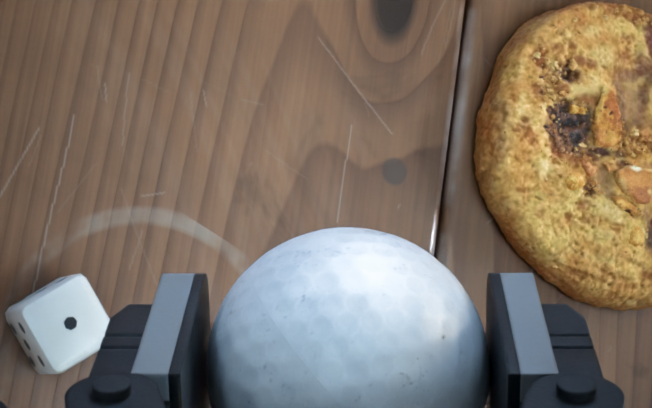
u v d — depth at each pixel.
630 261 0.417
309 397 0.211
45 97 0.369
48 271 0.365
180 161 0.382
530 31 0.416
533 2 0.429
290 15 0.398
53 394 0.363
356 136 0.402
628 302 0.422
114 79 0.377
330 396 0.210
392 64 0.409
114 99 0.376
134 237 0.375
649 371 0.431
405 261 0.221
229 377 0.218
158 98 0.381
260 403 0.214
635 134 0.419
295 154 0.394
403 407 0.211
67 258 0.367
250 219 0.387
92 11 0.376
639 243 0.417
